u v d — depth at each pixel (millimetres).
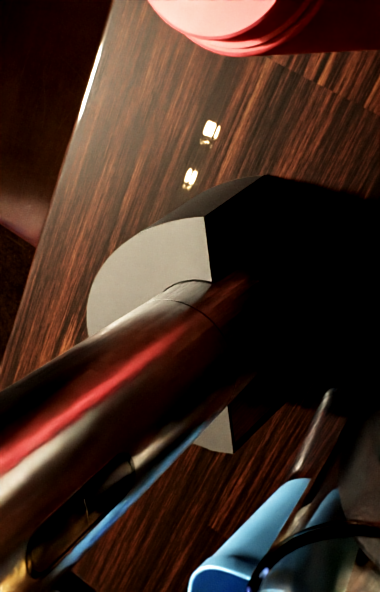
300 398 392
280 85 345
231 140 365
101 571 510
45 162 802
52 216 434
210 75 360
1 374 497
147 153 390
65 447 200
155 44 369
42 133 792
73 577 1711
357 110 332
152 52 371
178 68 367
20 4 756
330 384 381
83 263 434
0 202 851
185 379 253
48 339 466
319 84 336
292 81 342
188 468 444
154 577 487
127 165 398
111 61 383
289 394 394
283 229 367
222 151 369
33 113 790
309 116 343
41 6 746
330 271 362
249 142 361
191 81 365
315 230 359
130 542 488
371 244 348
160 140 384
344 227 351
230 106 360
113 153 400
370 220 344
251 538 344
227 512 440
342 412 383
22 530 178
